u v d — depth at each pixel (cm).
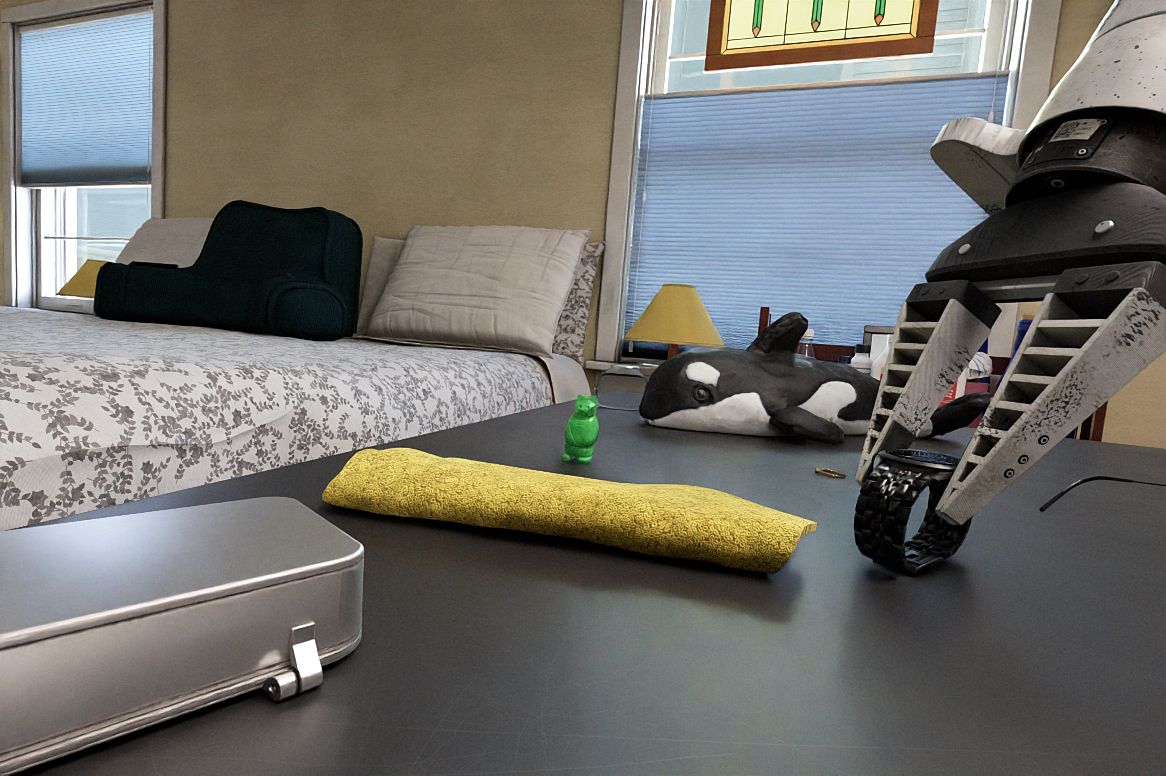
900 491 23.4
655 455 46.3
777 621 19.2
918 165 152.1
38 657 10.6
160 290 160.2
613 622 18.3
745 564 22.7
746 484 38.7
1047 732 14.4
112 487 46.9
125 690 11.6
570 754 12.4
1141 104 23.4
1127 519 37.3
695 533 22.9
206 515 17.2
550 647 16.5
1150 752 14.0
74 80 261.9
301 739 12.2
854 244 158.5
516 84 186.8
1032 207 26.7
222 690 12.8
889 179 154.4
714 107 168.4
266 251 159.5
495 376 113.7
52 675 10.8
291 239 157.0
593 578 21.5
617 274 177.2
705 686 15.2
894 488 23.7
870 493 24.0
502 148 189.7
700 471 41.6
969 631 19.6
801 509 33.5
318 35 212.0
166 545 14.8
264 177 224.6
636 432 57.3
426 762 11.8
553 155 183.9
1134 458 67.4
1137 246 21.4
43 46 267.9
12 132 273.8
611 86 176.3
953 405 67.5
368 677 14.5
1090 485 48.2
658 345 178.0
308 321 131.5
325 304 133.4
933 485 23.6
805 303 163.4
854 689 15.6
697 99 170.1
